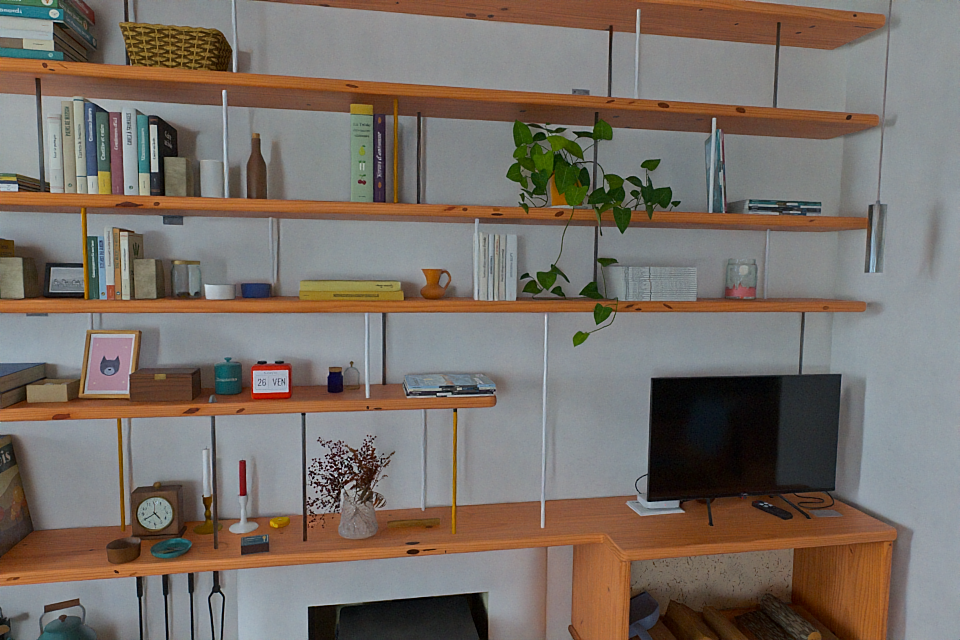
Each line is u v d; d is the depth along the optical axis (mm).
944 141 2057
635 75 2091
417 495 2286
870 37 2351
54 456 2052
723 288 2442
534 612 2316
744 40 2342
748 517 2230
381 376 2226
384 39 2133
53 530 2052
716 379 2225
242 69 2059
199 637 2185
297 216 2014
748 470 2279
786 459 2304
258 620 2128
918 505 2159
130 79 1768
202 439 2132
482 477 2326
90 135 1769
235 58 1863
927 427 2123
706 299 2272
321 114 2115
